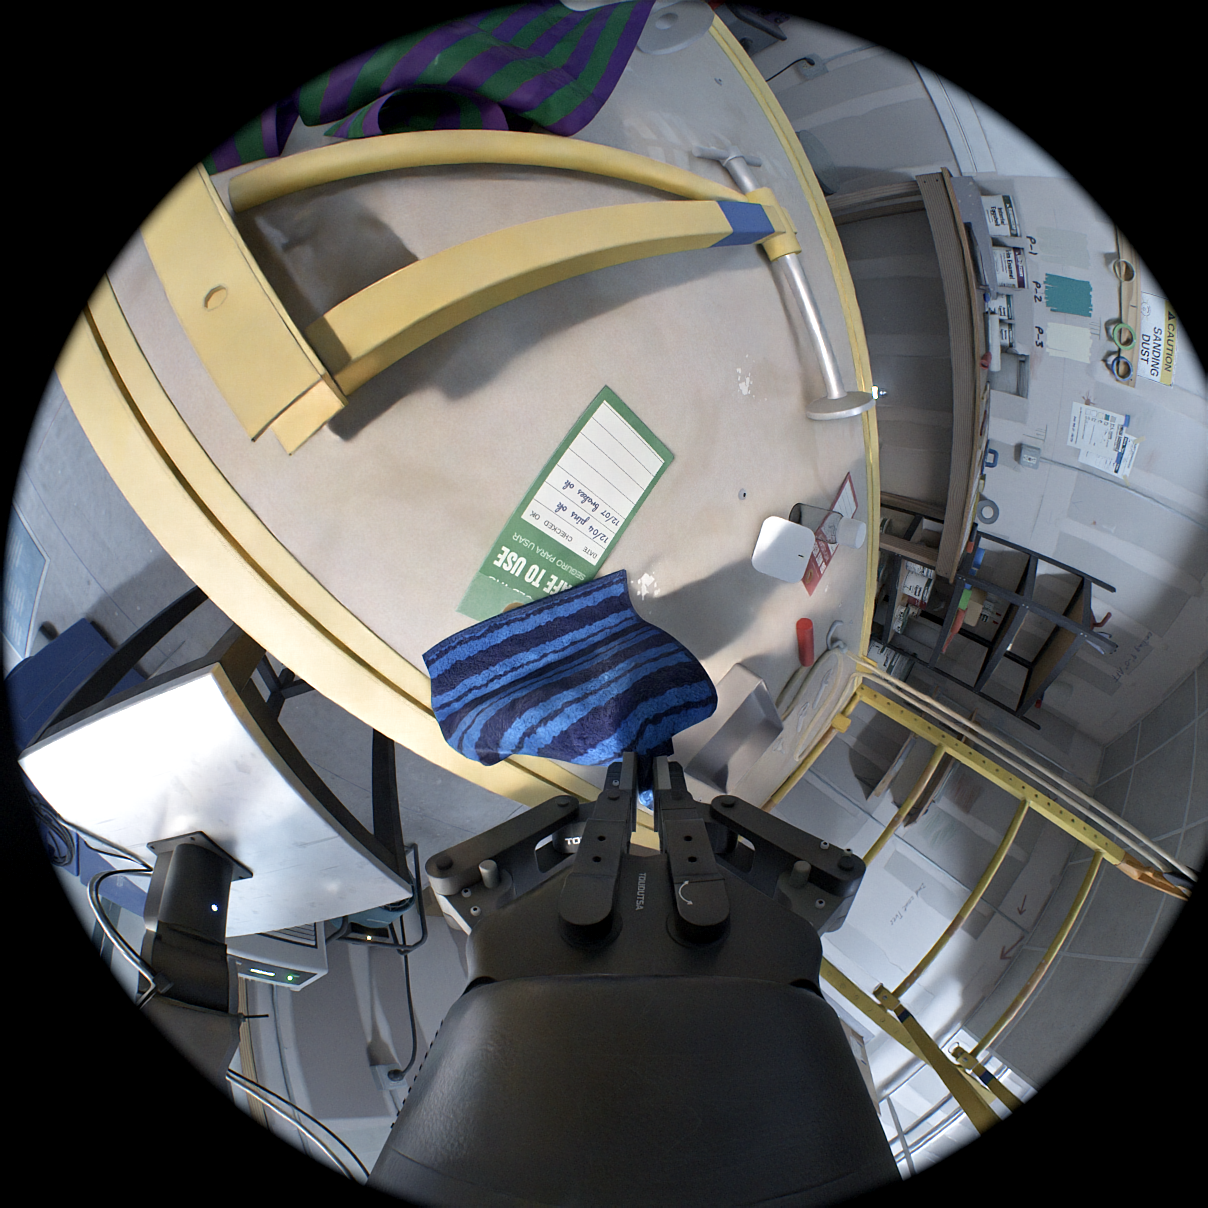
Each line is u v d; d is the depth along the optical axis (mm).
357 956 724
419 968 906
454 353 143
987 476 1120
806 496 372
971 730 1534
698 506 285
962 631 1839
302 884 187
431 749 232
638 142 104
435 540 184
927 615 2077
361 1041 395
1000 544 1258
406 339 101
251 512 112
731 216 138
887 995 354
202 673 112
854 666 805
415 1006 704
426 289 89
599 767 355
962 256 351
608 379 198
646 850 1740
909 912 1195
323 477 132
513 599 225
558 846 107
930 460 1373
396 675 198
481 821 1315
